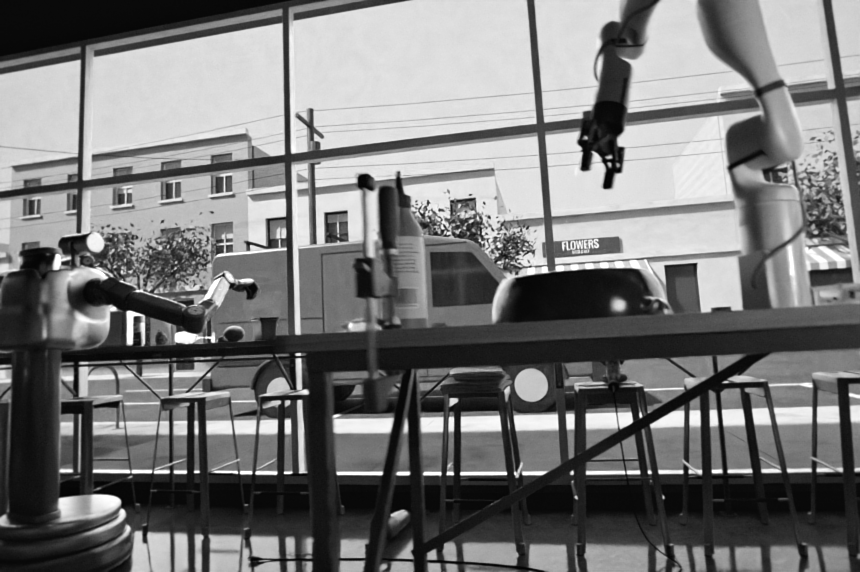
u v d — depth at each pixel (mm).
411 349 780
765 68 857
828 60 3118
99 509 2633
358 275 689
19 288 2542
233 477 3587
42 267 2603
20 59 4309
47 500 2488
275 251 7845
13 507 2519
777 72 866
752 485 2958
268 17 3944
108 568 2548
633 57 1167
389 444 1169
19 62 4353
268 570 2510
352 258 7597
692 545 2535
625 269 946
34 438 2500
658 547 2537
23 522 2468
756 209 878
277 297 7770
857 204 2993
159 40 4247
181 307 2710
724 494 2917
